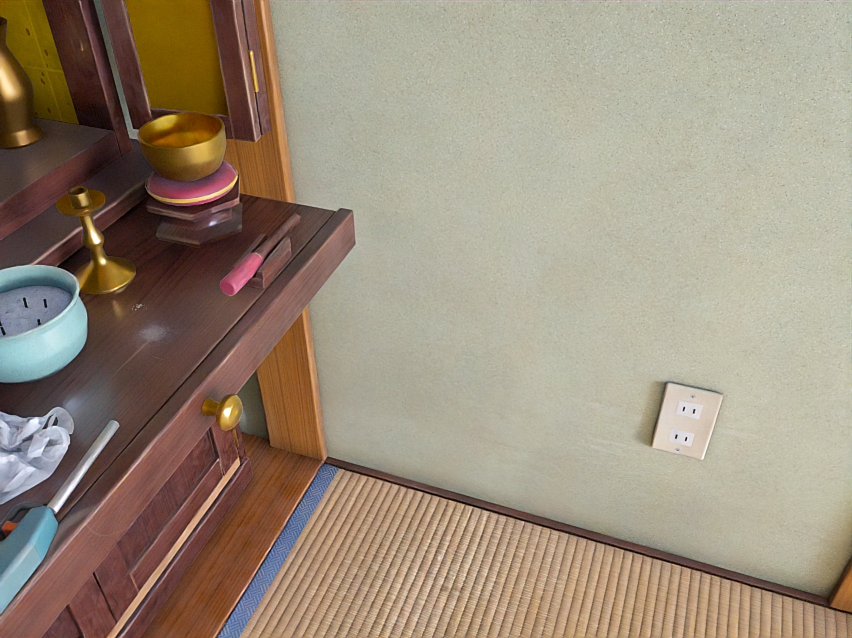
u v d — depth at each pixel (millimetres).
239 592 1253
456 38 911
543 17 862
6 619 540
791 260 928
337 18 948
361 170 1067
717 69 831
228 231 910
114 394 709
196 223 890
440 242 1092
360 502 1397
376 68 969
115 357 748
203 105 946
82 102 982
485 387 1228
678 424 1125
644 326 1056
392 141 1023
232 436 1337
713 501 1202
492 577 1275
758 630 1199
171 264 871
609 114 900
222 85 923
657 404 1128
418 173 1038
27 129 954
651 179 929
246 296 823
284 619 1220
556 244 1028
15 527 567
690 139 885
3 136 945
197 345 761
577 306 1075
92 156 964
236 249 894
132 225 937
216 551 1313
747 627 1203
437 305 1163
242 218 947
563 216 1000
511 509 1379
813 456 1086
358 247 1150
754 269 951
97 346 761
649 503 1254
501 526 1353
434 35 918
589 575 1276
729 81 834
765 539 1211
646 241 980
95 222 903
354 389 1340
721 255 956
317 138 1061
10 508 609
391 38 939
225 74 907
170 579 1237
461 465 1360
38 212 902
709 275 977
